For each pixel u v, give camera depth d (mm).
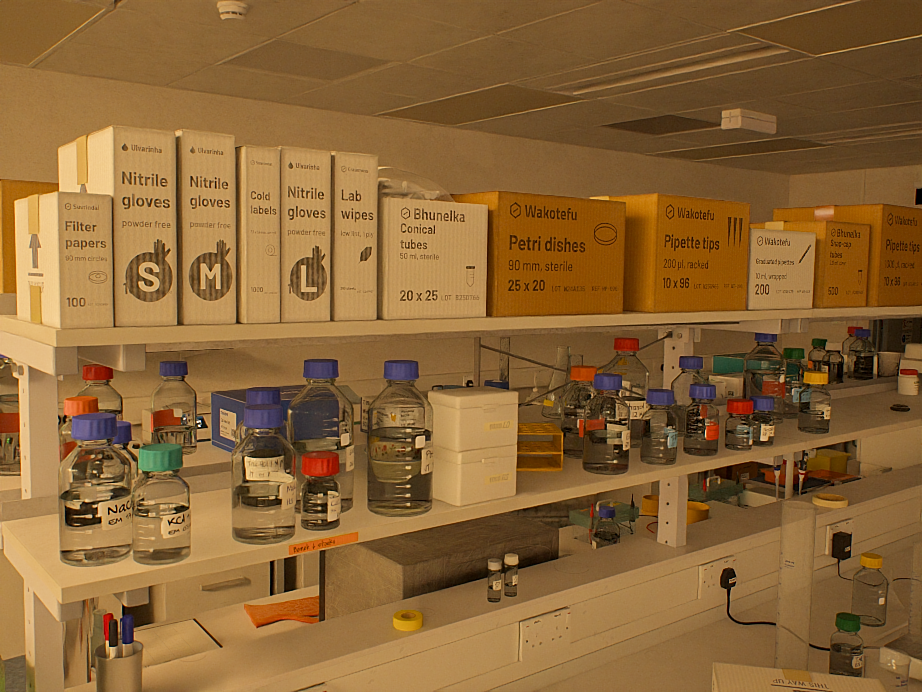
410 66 3853
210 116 4537
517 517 2269
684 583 2240
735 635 2248
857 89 4173
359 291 1239
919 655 2003
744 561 2399
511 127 5455
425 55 3660
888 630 2296
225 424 1761
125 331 1026
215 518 1290
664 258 1632
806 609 2431
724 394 2536
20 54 3757
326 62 3811
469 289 1356
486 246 1370
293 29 3297
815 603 2476
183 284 1084
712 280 1732
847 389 2694
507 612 1823
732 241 1765
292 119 4821
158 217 1054
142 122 4328
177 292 1099
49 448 1295
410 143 5310
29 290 1089
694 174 7000
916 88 4142
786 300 1906
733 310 1786
